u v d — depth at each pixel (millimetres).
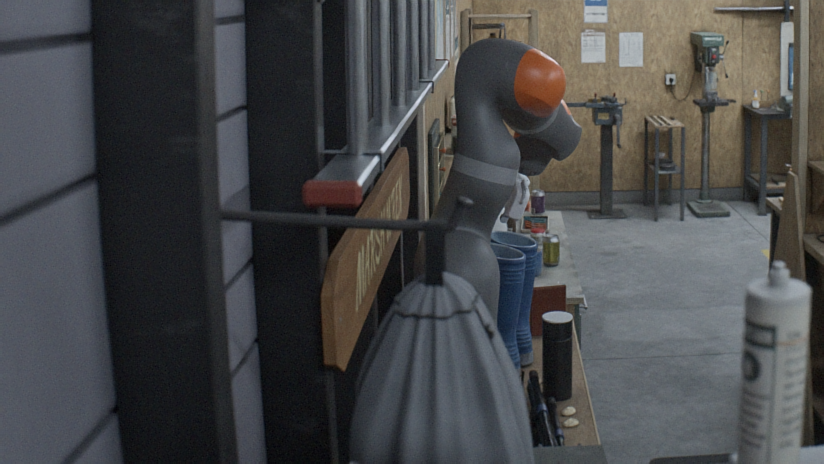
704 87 8316
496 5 8540
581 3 8553
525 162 2317
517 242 2418
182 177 778
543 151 2296
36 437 626
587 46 8555
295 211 1295
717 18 8575
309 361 1299
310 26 1292
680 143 8587
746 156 8523
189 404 781
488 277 1863
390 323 943
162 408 781
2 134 617
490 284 1863
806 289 677
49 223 684
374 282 1698
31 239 652
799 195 3893
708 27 8575
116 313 779
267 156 1293
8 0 631
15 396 603
